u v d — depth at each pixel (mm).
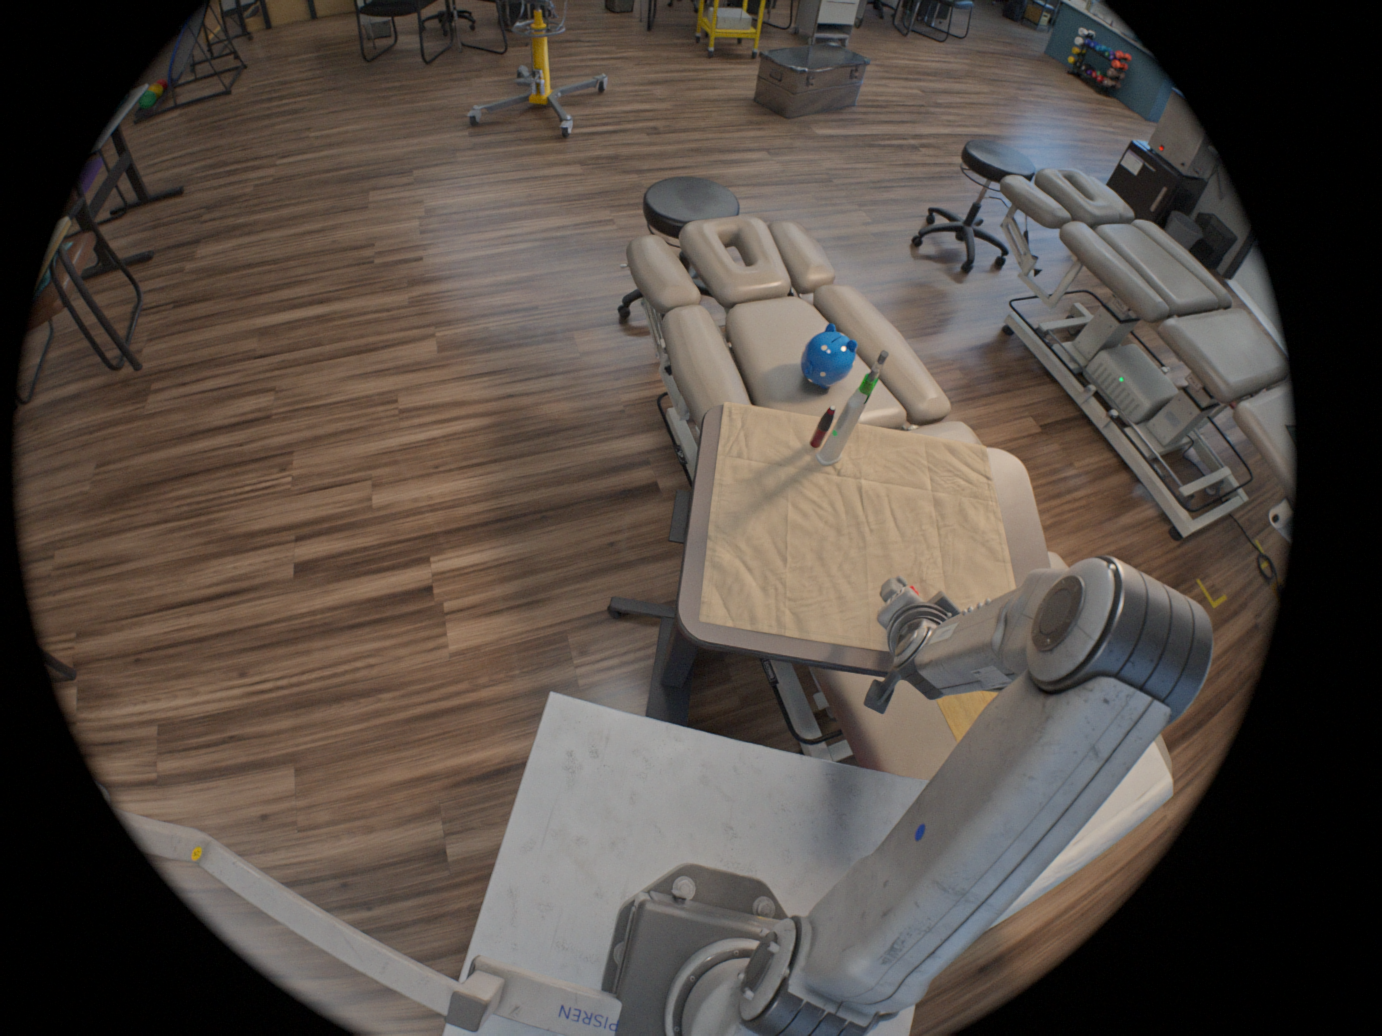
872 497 811
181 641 1510
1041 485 2055
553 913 602
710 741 729
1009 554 769
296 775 1344
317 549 1723
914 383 1489
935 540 774
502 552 1763
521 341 2323
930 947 240
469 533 1794
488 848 1294
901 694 1008
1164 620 203
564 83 3978
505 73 4063
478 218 2839
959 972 1157
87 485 1781
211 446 1921
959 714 988
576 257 2684
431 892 1224
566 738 720
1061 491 2045
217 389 2079
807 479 821
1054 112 4648
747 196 3126
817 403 1422
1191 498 1959
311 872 1216
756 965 324
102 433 1919
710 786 696
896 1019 540
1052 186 2236
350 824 1292
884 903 263
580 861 637
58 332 2238
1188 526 1871
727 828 668
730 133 3610
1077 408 2318
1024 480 848
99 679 1405
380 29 4503
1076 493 2044
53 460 1827
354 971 1096
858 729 981
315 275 2513
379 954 347
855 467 840
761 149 3499
